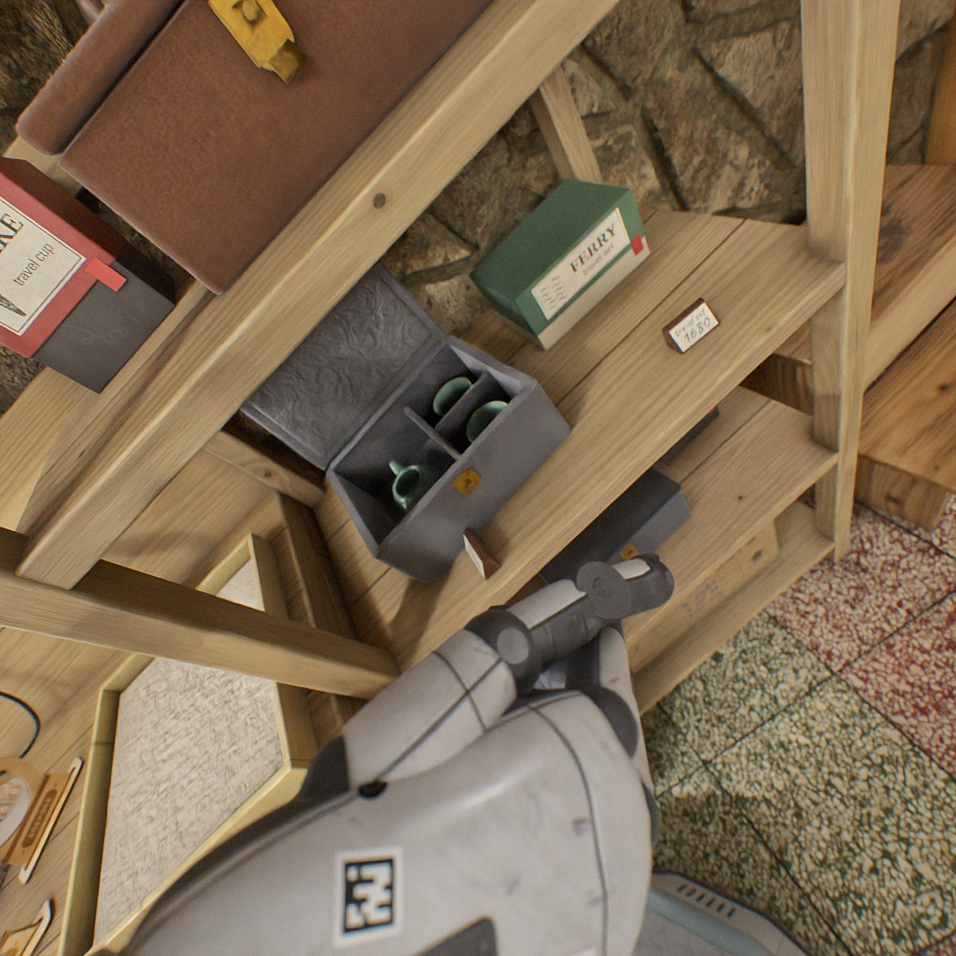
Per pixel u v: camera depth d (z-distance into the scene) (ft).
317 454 1.792
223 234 0.836
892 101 2.769
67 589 0.821
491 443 1.406
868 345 2.490
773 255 1.456
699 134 2.346
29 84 1.297
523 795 0.389
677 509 2.165
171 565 2.205
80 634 0.873
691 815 2.821
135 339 1.169
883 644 2.704
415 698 0.446
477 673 0.473
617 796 0.424
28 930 1.574
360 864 0.340
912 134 3.085
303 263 0.705
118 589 0.902
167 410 0.734
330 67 0.763
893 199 2.533
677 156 2.347
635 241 1.716
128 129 0.711
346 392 1.740
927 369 2.649
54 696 2.316
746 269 1.489
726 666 3.086
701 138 2.361
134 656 1.969
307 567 1.835
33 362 1.622
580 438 1.540
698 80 2.213
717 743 2.917
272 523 2.060
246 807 1.199
